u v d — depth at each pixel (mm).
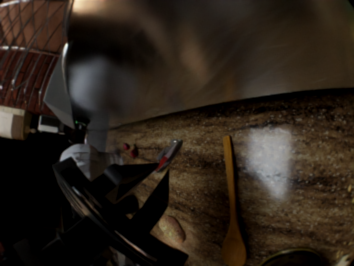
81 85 103
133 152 408
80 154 399
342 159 65
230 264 132
